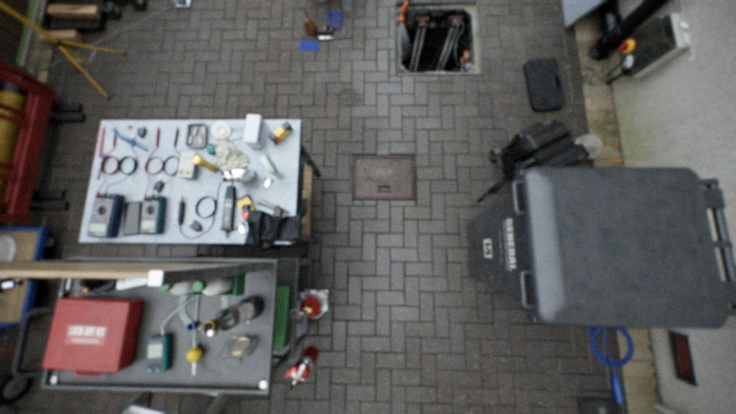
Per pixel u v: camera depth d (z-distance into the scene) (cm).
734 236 147.7
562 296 99.9
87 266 77.9
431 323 197.4
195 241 131.8
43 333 204.4
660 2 177.5
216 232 132.3
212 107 231.8
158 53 242.5
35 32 249.8
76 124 232.9
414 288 201.9
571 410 185.6
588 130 218.9
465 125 222.3
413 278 203.1
